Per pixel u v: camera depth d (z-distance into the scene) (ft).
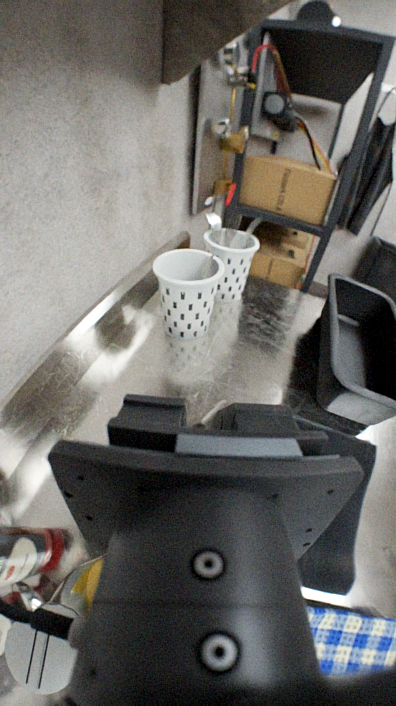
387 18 1.389
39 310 0.930
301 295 1.798
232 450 0.220
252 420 0.286
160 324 1.480
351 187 4.068
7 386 0.870
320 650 0.397
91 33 0.420
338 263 5.802
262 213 2.714
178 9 0.526
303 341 1.458
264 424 0.279
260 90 1.658
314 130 3.670
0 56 0.280
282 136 4.077
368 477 0.799
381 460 0.945
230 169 2.218
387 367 1.149
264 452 0.217
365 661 0.339
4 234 0.632
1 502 0.734
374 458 0.825
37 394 0.903
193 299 1.134
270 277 3.629
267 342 1.432
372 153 3.369
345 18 1.672
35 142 0.552
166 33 0.635
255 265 3.593
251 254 1.375
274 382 1.244
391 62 1.911
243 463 0.203
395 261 4.221
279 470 0.194
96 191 0.943
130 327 1.451
